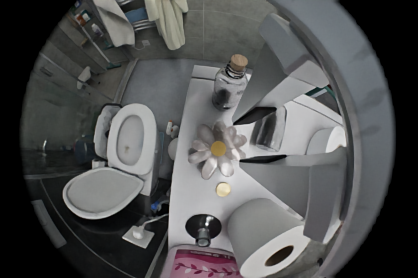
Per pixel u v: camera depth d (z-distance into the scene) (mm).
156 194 635
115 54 927
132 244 200
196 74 193
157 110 1058
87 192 281
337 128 137
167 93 1077
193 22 636
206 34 766
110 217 273
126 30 540
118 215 310
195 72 193
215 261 121
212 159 156
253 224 114
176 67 1110
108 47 735
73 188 239
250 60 1007
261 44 752
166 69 1105
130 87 1078
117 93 1010
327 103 1143
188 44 909
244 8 436
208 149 157
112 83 1052
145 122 601
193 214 169
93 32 427
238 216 151
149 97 1069
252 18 510
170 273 82
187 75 1101
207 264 111
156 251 211
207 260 121
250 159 69
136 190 440
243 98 64
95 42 587
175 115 1057
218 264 114
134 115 638
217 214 170
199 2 432
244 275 67
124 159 673
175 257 120
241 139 157
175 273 82
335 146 133
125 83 1045
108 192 357
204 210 171
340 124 198
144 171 575
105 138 847
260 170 55
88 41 508
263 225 102
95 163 533
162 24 524
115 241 175
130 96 1067
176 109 1062
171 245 160
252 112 61
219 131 155
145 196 565
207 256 131
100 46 691
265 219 111
